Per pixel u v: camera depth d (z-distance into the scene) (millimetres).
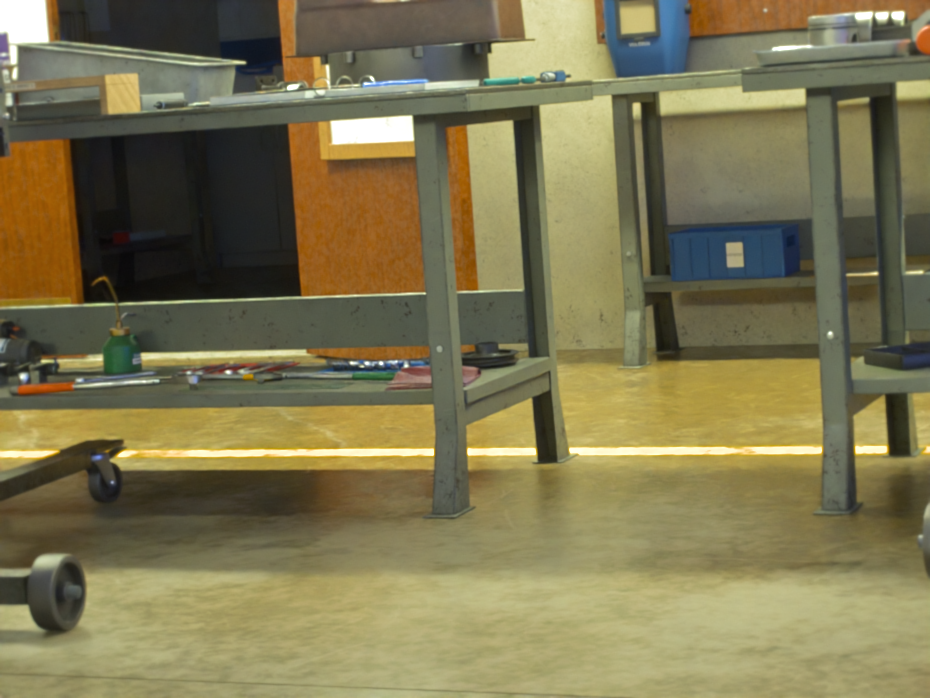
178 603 3904
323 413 6157
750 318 6997
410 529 4421
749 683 3134
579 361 6905
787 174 6894
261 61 12367
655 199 6938
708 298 7039
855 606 3535
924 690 3037
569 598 3730
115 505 4934
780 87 4194
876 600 3564
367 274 7186
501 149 7235
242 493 4972
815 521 4218
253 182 11943
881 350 4544
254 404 4772
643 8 6617
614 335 7172
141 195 11644
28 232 7947
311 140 7349
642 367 6649
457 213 6762
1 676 3477
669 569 3896
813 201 4275
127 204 11266
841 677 3131
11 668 3523
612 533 4241
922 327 4777
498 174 7250
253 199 11956
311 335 5258
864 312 6859
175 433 5976
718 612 3560
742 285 6603
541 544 4186
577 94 4950
